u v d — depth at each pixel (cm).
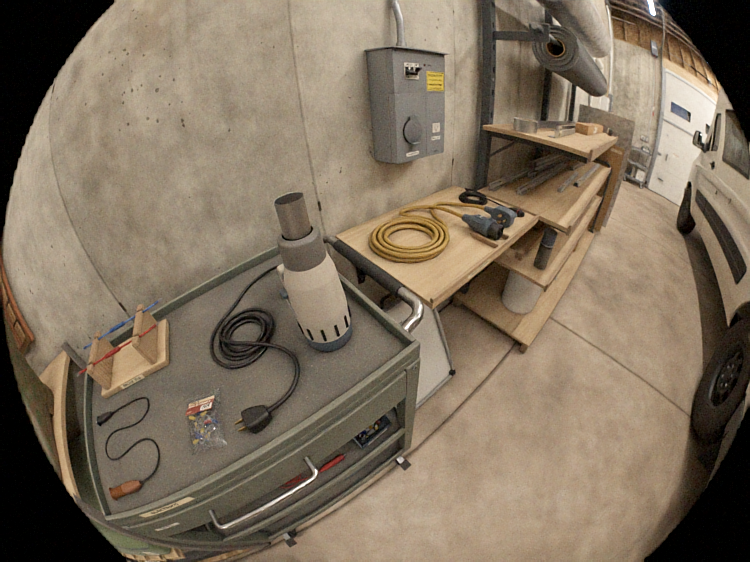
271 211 61.1
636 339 118.9
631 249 195.6
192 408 29.1
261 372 36.5
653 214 265.2
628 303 143.3
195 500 20.0
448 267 63.3
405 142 65.2
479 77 83.2
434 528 67.7
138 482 17.3
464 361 128.4
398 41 53.2
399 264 65.3
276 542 60.8
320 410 29.8
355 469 54.4
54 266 23.6
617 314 137.6
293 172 59.9
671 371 92.6
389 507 76.2
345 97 57.5
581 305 148.7
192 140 39.8
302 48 43.4
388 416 66.2
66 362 26.0
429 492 80.1
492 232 68.3
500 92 96.2
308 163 61.3
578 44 56.5
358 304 47.2
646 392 90.1
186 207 45.6
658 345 110.2
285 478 31.5
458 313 154.4
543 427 94.2
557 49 72.1
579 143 76.3
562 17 59.8
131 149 30.9
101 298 36.5
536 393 108.4
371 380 33.2
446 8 56.3
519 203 98.1
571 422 92.4
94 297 34.9
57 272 24.7
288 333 42.6
